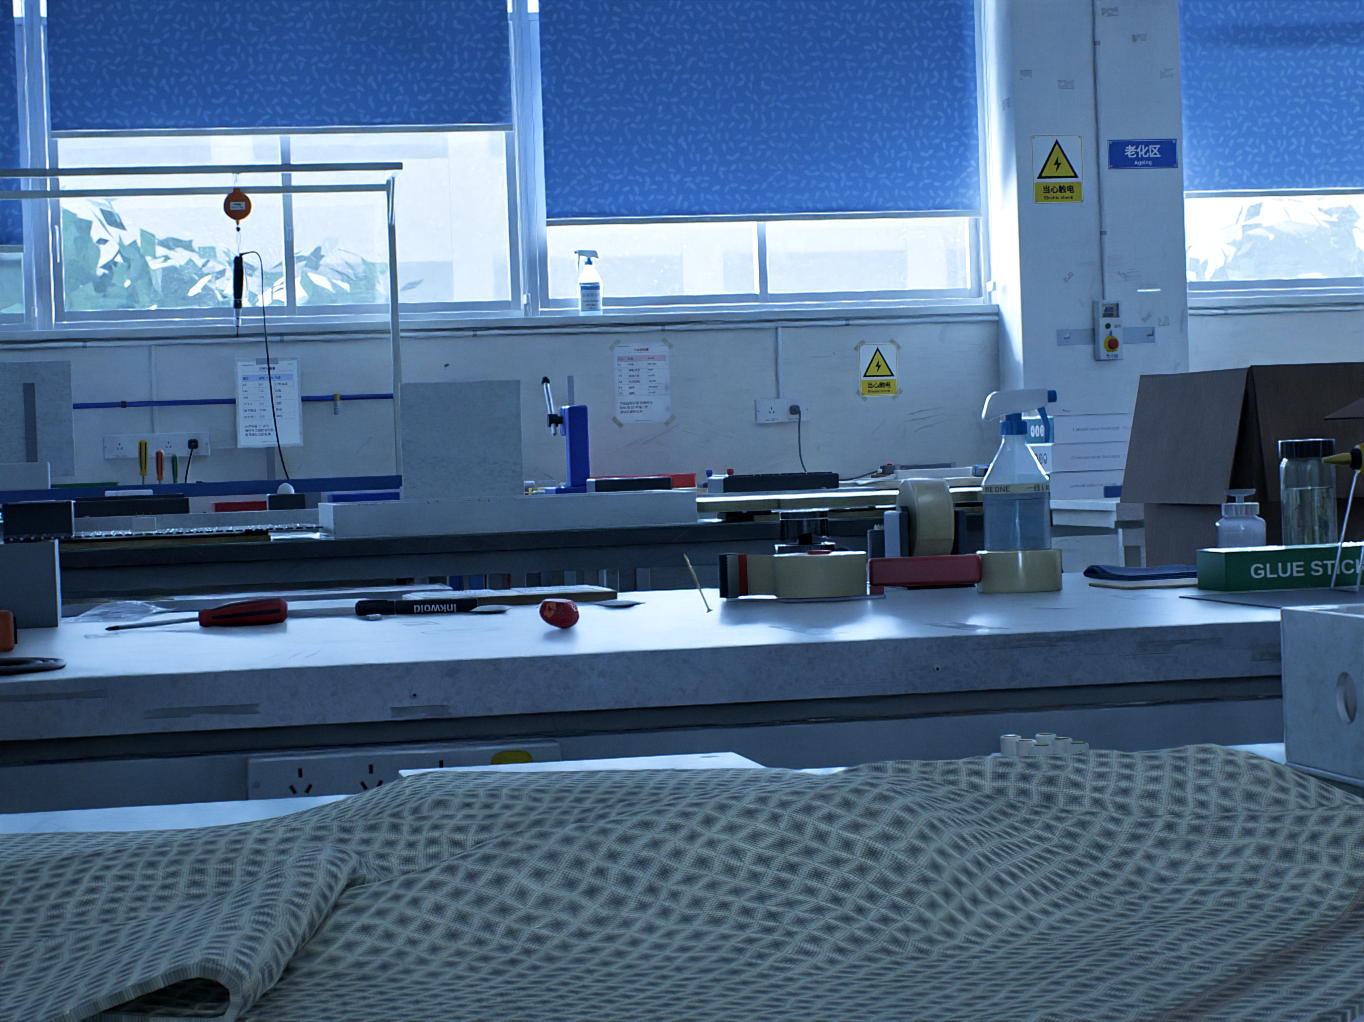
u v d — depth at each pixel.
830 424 11.402
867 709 2.834
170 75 10.895
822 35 11.325
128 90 10.868
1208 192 11.597
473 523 4.975
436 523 4.964
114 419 10.925
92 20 10.843
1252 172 11.634
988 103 11.521
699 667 2.753
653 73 11.211
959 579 3.560
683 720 2.802
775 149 11.297
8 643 3.059
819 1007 0.606
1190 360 11.655
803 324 11.358
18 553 3.558
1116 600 3.302
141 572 4.874
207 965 0.605
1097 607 3.177
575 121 11.160
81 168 10.376
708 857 0.695
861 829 0.702
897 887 0.686
